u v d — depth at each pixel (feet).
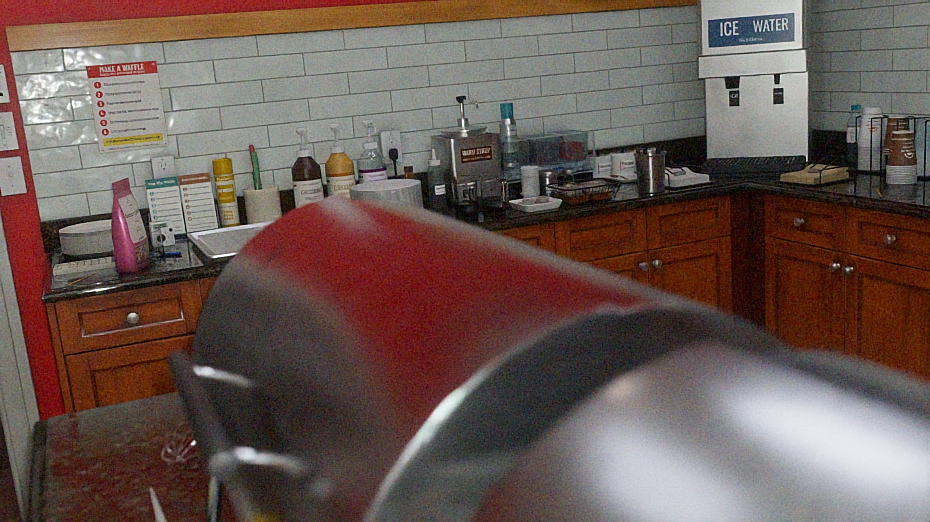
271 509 2.193
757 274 11.185
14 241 9.927
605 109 12.434
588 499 1.296
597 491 1.297
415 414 1.774
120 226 8.543
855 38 11.806
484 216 10.073
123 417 4.982
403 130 11.378
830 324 10.212
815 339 10.464
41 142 9.843
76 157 10.001
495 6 11.527
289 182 10.941
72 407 8.503
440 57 11.405
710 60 11.368
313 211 3.428
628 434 1.366
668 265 10.837
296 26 10.628
